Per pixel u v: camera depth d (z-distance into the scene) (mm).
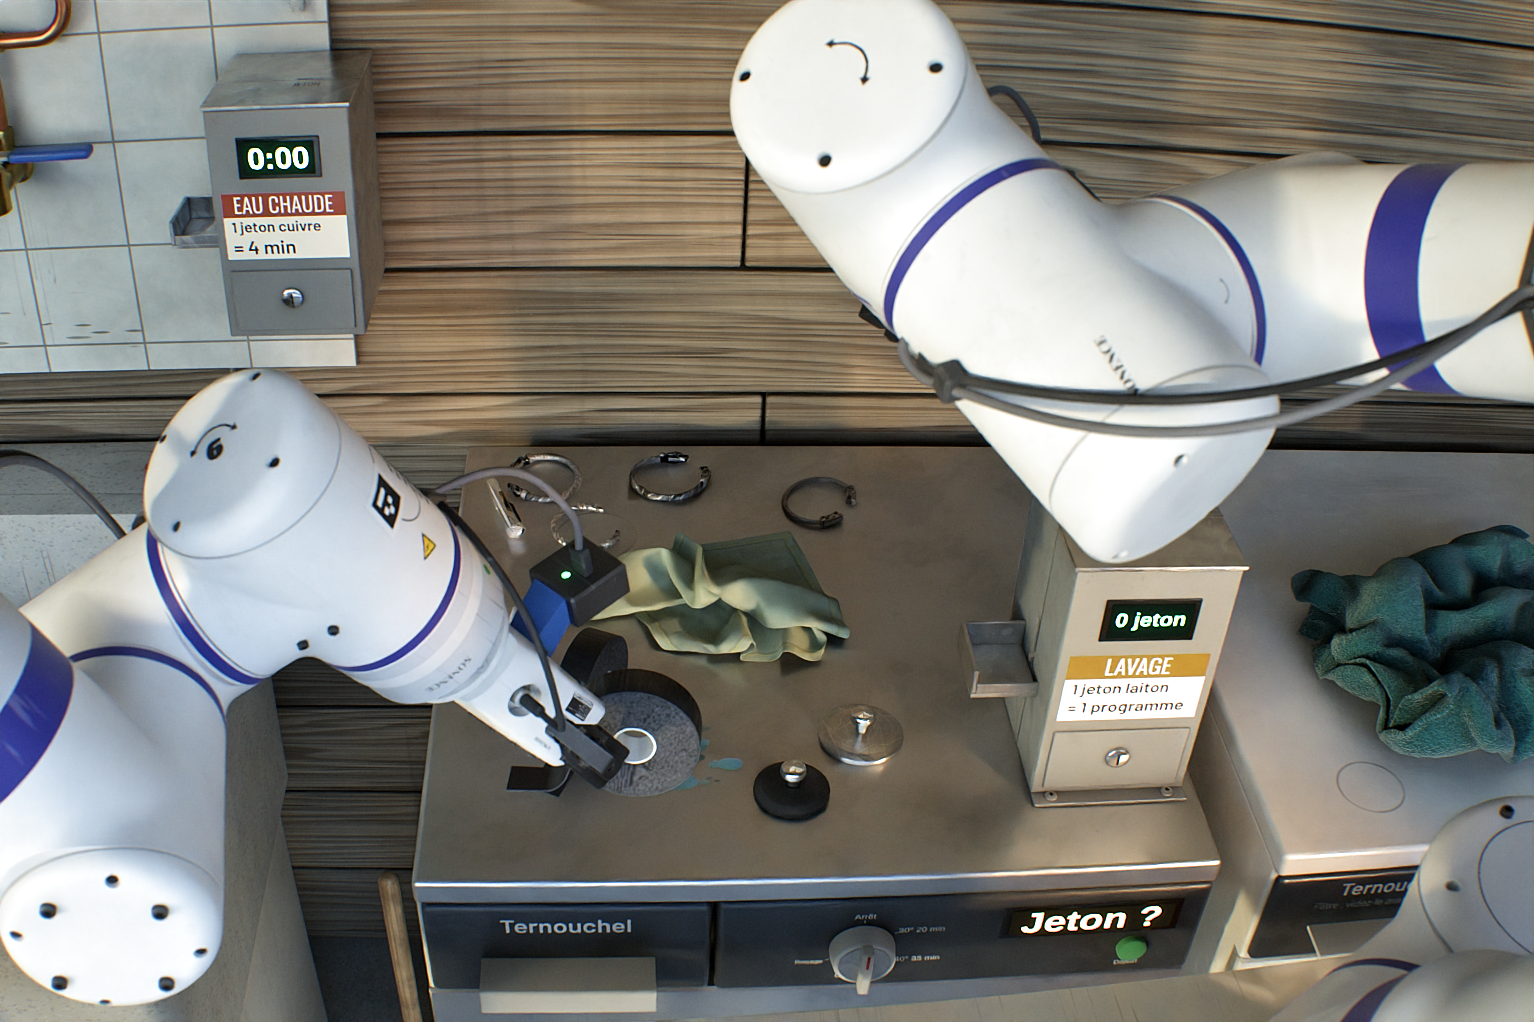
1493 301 565
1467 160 1494
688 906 1135
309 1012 1851
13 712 580
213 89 1265
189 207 1375
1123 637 1113
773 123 617
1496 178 578
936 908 1154
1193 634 1117
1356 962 721
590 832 1152
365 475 732
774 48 626
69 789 601
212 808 676
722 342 1567
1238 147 1476
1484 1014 523
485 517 1465
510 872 1115
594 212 1474
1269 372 649
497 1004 1135
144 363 1518
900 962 1189
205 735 703
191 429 717
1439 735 1214
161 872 616
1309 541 1495
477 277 1504
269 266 1323
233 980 1394
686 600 1363
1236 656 1348
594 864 1126
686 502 1499
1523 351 564
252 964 1571
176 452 714
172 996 1194
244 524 681
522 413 1599
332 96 1251
